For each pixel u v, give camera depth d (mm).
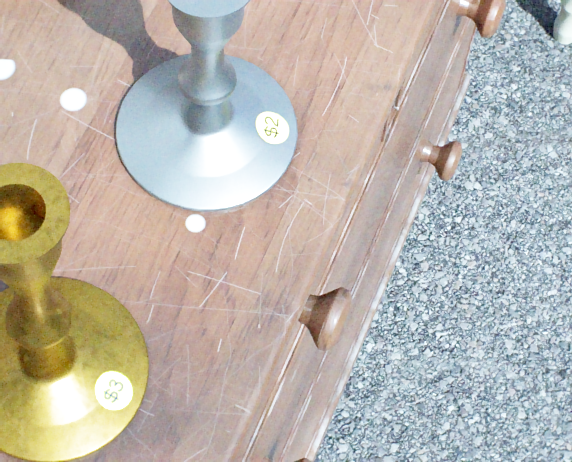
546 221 1694
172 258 699
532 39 1817
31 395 645
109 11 764
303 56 760
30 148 721
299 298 695
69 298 677
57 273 690
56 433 645
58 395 646
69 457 644
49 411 645
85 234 701
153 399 664
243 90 735
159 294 689
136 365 666
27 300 584
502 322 1628
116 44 755
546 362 1608
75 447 645
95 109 735
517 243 1677
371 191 1068
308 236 710
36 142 723
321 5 777
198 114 703
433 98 1309
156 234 704
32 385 646
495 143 1739
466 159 1725
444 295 1638
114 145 726
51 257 547
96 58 750
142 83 739
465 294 1641
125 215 708
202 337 681
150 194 714
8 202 552
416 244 1666
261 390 672
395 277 1644
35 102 734
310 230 712
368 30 772
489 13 1210
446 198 1698
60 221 535
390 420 1562
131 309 684
